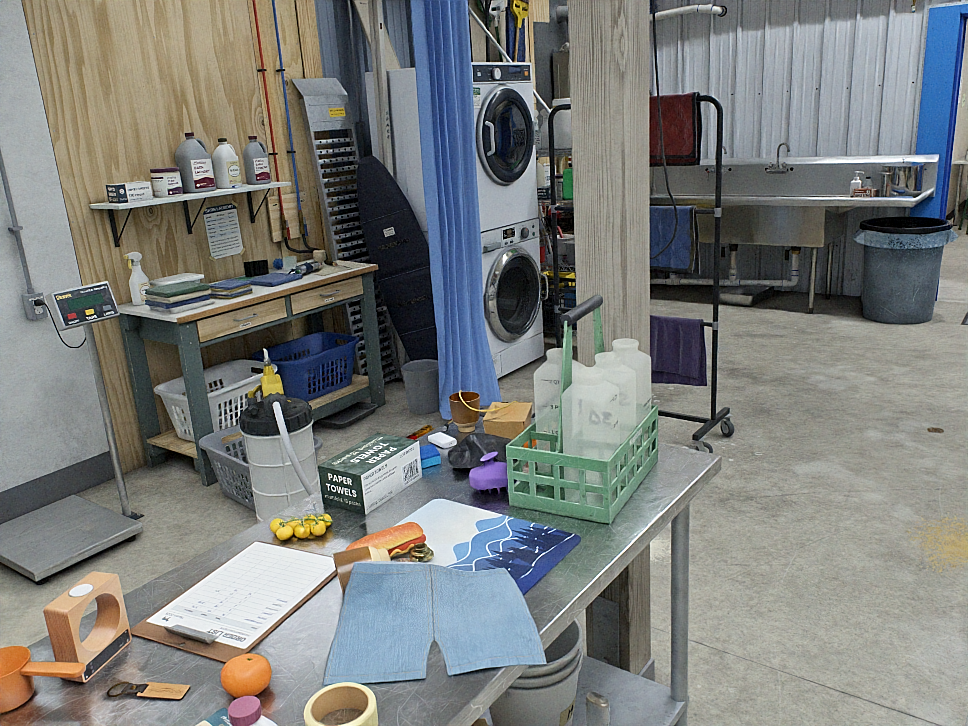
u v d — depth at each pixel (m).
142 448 4.317
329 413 4.696
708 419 4.125
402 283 5.153
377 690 1.189
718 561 3.116
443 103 4.240
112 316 3.500
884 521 3.327
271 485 3.183
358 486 1.696
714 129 7.149
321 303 4.485
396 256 5.110
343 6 5.201
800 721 2.310
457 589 1.395
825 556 3.106
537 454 1.640
